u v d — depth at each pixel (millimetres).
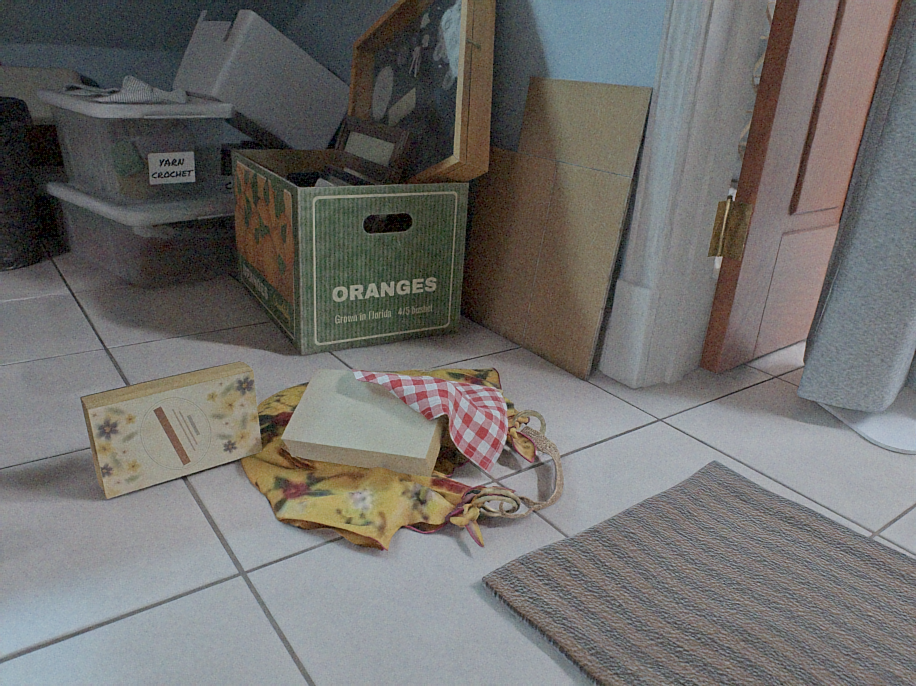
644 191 1030
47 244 1643
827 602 669
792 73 992
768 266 1143
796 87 1011
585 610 639
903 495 867
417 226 1160
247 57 1464
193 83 1519
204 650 575
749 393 1122
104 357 1087
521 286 1230
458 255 1222
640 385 1110
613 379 1138
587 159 1085
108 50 1847
